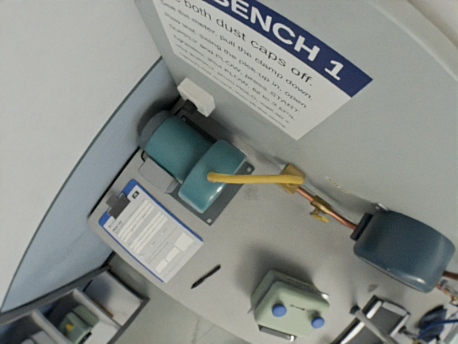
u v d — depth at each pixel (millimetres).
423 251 337
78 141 561
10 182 385
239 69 386
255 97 444
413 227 375
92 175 719
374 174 364
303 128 414
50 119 429
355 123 285
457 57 130
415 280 319
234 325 713
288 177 465
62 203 630
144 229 805
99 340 945
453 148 177
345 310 712
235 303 739
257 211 825
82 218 812
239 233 807
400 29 138
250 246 795
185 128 736
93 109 549
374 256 398
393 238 392
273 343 685
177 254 784
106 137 675
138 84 665
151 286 1527
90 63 452
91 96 515
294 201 832
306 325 551
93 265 1290
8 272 467
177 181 763
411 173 274
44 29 304
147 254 782
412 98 180
